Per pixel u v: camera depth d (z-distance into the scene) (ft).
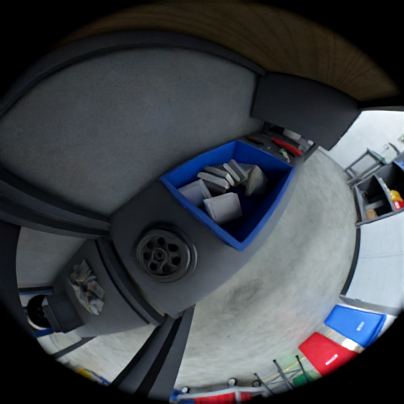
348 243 0.914
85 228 0.891
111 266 0.854
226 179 0.965
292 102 0.801
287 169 0.905
